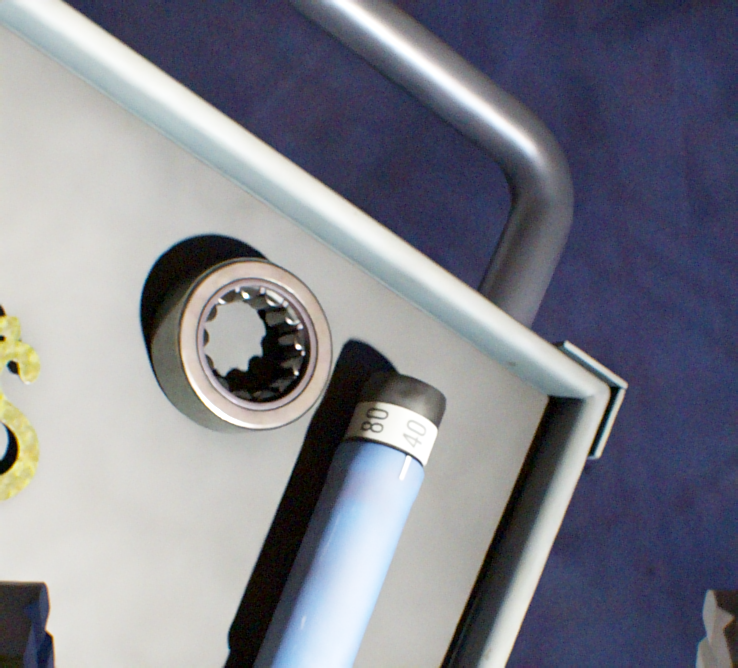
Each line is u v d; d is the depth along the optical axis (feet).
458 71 2.368
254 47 5.474
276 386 2.151
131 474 2.087
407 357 2.320
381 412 2.190
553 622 5.952
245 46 5.456
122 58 2.058
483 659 2.289
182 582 2.113
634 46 6.359
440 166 5.836
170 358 2.075
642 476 6.223
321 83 5.601
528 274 2.409
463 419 2.362
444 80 2.361
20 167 2.039
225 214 2.184
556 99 6.136
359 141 5.665
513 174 2.457
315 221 2.223
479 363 2.384
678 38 6.484
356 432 2.194
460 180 5.878
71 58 2.065
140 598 2.081
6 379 2.010
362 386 2.277
